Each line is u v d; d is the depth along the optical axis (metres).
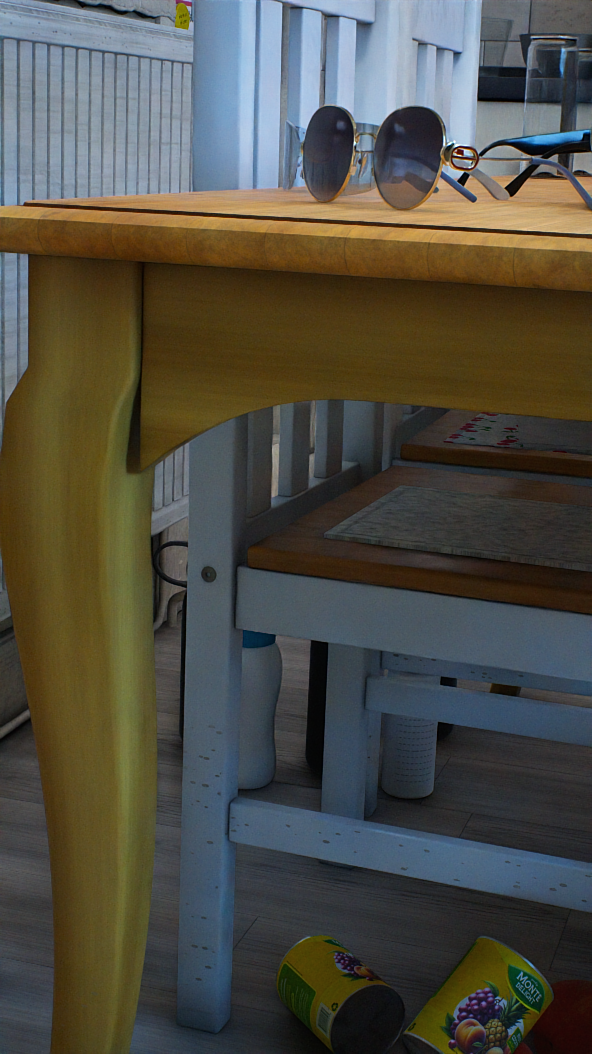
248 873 1.810
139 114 2.192
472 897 1.773
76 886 0.986
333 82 1.550
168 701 2.342
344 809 1.816
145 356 0.895
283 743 2.199
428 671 1.916
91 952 0.994
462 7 2.085
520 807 2.018
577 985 1.428
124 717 0.950
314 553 1.360
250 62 1.305
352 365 0.857
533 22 3.714
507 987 1.283
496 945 1.306
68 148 1.997
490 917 1.729
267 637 2.000
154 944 1.645
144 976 1.582
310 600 1.369
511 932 1.698
